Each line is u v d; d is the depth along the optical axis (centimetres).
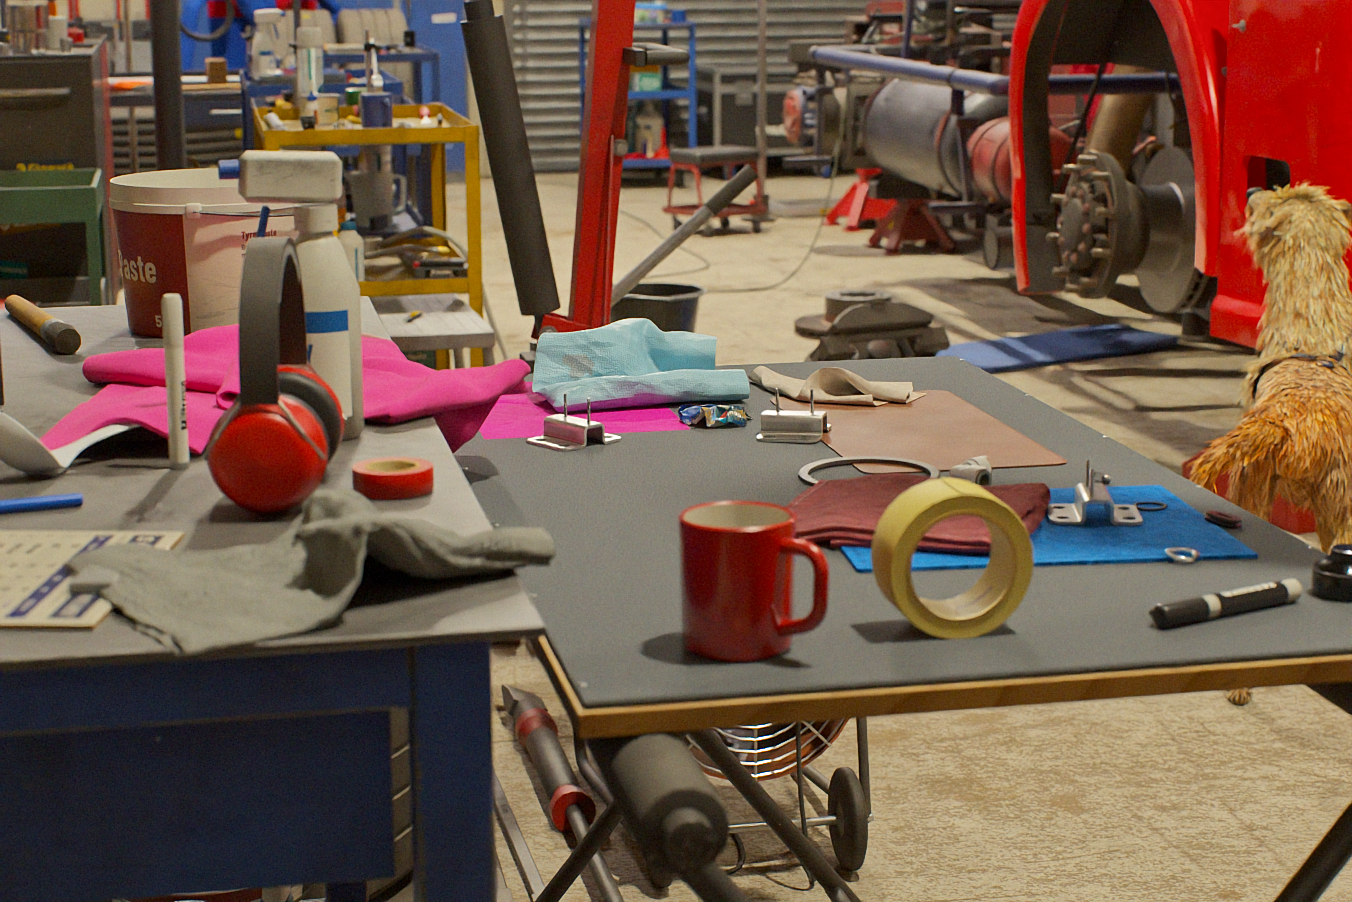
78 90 652.3
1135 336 776.4
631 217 1132.7
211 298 247.2
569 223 1110.1
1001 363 728.6
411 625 144.4
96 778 149.2
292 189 193.6
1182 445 619.5
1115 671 161.4
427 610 147.6
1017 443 230.6
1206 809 360.9
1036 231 684.0
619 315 707.3
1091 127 739.2
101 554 154.9
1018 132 668.6
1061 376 717.7
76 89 652.1
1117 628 169.4
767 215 1108.2
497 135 436.1
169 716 143.7
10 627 143.8
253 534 166.7
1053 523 198.0
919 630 169.2
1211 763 381.0
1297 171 502.0
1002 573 168.7
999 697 159.3
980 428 237.8
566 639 167.5
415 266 566.2
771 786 372.0
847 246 1022.3
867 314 647.0
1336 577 175.3
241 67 1100.2
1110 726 399.3
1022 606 175.1
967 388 259.9
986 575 171.1
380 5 1261.2
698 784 146.2
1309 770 377.4
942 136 810.0
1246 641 166.1
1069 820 356.8
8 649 139.8
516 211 439.5
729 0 1352.8
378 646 142.5
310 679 145.1
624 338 258.4
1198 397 683.9
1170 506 204.0
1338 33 484.7
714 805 145.8
